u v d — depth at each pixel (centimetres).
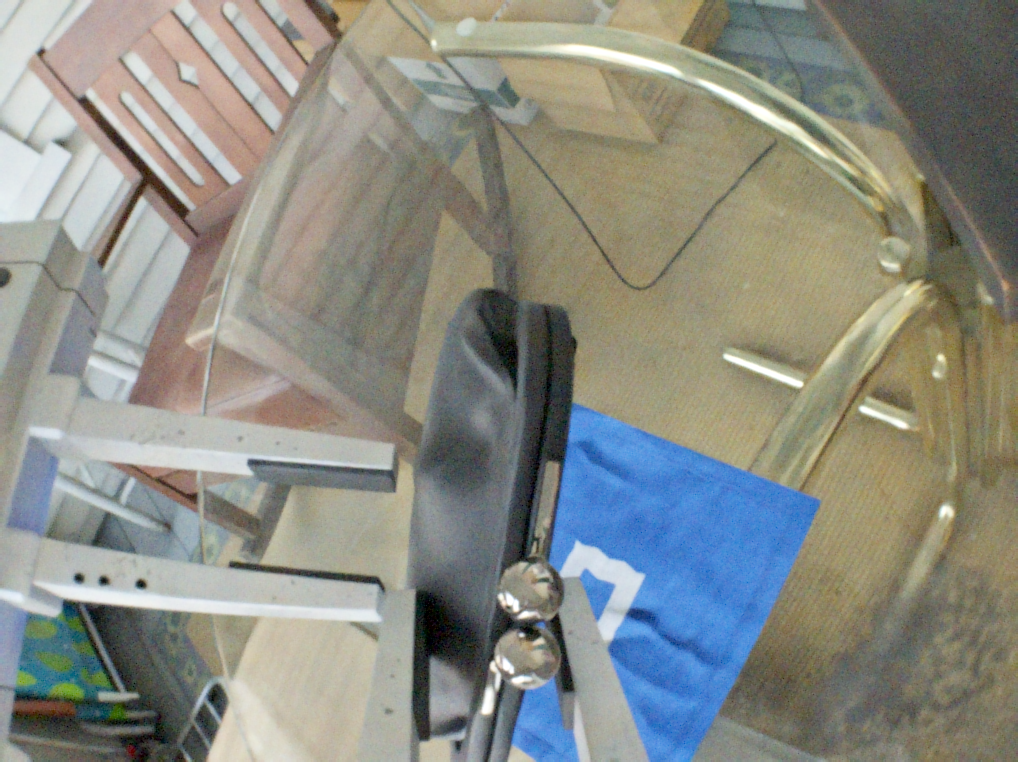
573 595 14.6
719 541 31.8
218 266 86.7
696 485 33.4
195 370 112.2
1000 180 26.2
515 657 10.6
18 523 15.4
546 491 12.1
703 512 32.8
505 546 12.3
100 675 162.3
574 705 12.4
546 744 32.5
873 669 26.0
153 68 120.5
